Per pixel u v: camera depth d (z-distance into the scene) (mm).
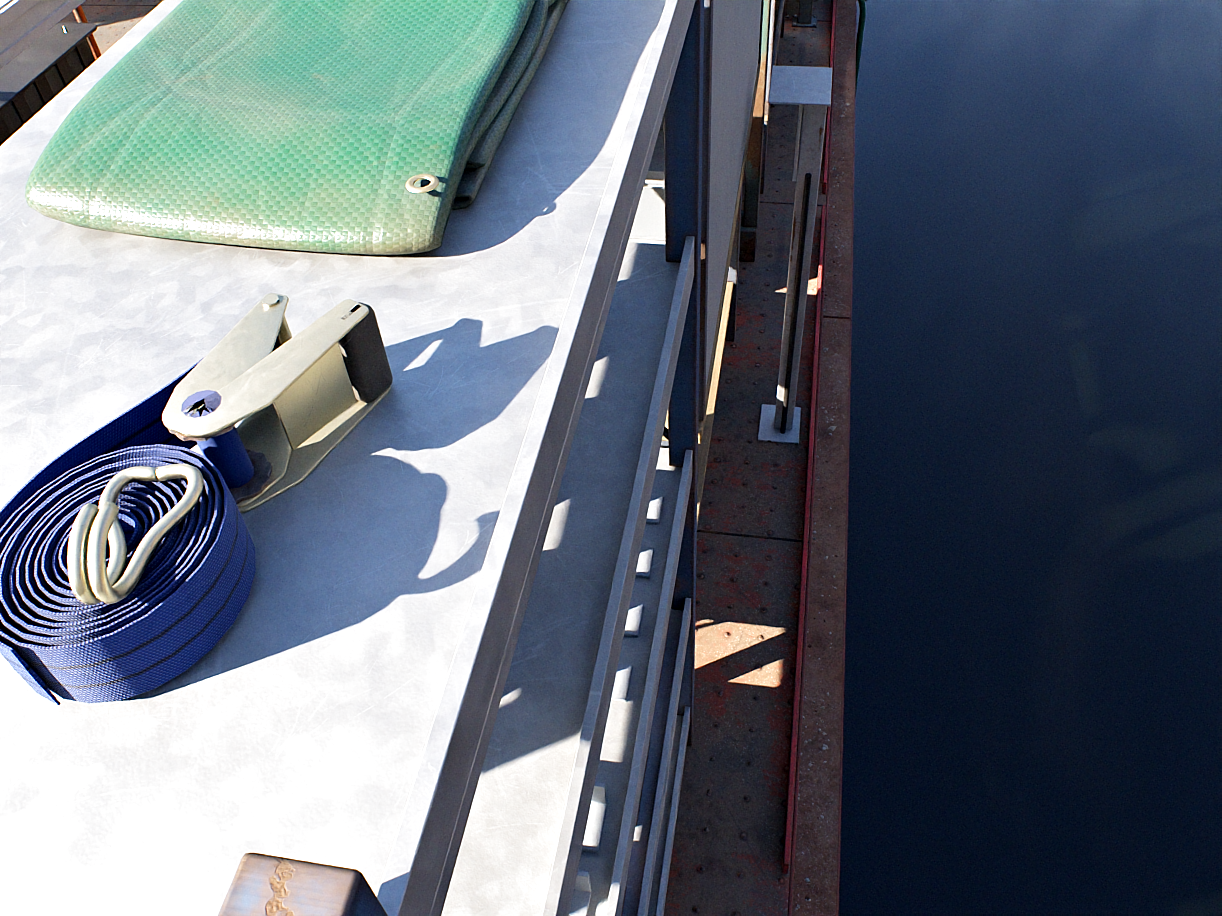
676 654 1723
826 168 3591
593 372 1115
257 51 819
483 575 455
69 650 427
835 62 4463
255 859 309
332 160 705
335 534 528
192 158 717
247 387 519
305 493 549
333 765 438
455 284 672
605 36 920
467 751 425
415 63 788
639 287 1216
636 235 1523
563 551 946
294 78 781
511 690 847
